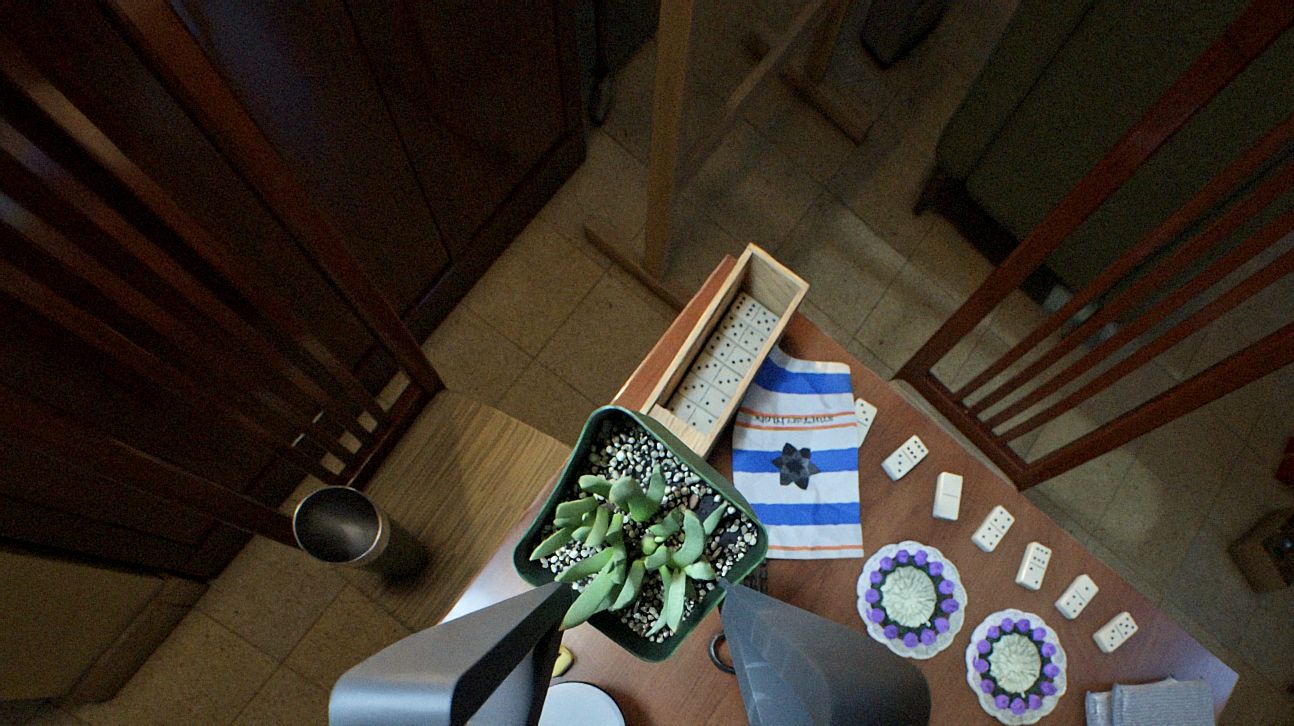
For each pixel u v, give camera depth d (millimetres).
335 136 704
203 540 925
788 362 422
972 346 1330
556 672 371
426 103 786
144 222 583
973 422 750
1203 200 443
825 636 94
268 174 368
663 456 129
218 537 939
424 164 839
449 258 1017
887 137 1322
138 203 569
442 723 70
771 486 422
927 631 433
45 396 607
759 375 388
